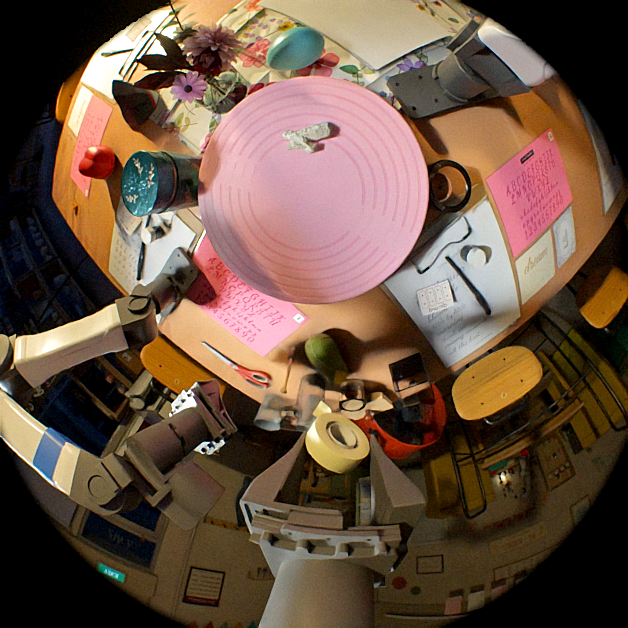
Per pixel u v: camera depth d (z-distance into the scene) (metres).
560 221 0.159
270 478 0.092
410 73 0.108
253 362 0.442
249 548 1.296
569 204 0.131
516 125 0.106
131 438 0.118
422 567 1.317
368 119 0.128
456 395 0.572
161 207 0.157
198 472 0.139
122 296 1.398
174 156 0.139
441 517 1.122
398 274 0.281
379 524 0.073
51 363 0.095
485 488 1.150
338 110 0.126
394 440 0.771
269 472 0.097
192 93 0.091
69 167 0.155
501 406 0.427
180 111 0.156
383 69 0.118
